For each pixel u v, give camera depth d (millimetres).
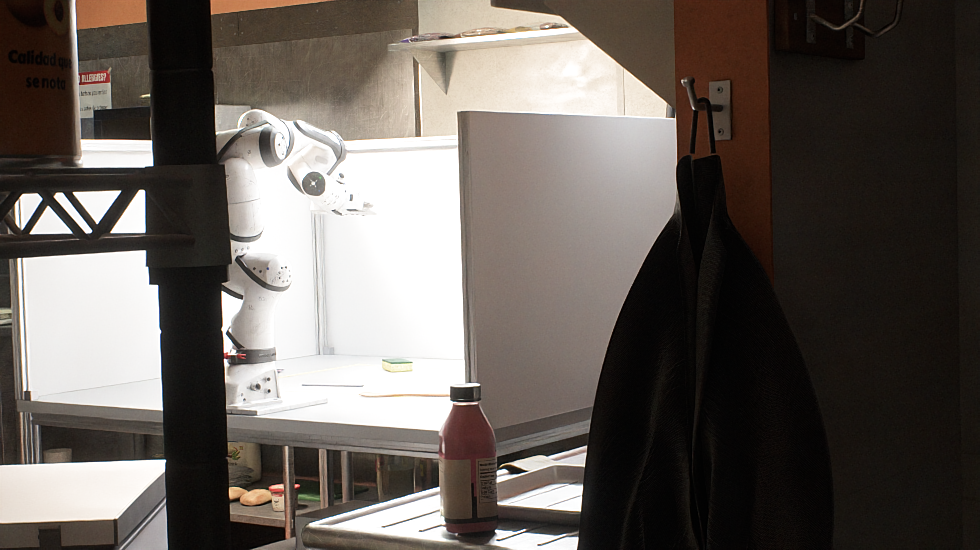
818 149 1907
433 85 6198
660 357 1788
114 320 4908
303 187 4579
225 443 647
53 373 4722
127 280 4949
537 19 5919
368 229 5527
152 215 633
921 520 2192
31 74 617
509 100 6007
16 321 4600
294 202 5560
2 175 587
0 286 7208
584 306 4074
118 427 4399
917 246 2176
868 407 2037
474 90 6093
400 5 6262
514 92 5993
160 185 611
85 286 4817
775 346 1757
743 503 1699
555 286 3964
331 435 3958
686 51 1831
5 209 553
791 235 1846
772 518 1732
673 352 1765
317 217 5613
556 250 3967
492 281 3746
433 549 2173
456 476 2226
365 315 5556
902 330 2132
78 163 646
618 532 1830
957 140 2298
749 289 1743
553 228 3955
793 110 1848
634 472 1810
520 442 3886
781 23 1793
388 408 4179
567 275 4008
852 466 1995
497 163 3760
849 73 1981
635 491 1792
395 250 5466
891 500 2102
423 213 5390
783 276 1829
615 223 4195
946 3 2261
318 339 5647
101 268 4866
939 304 2246
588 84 5814
